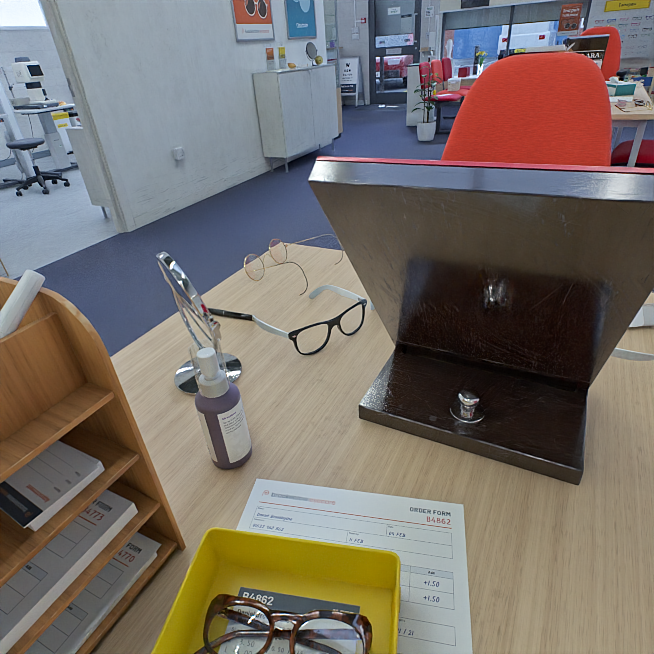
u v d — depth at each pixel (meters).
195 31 3.664
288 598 0.360
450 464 0.470
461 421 0.489
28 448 0.269
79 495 0.313
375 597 0.357
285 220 3.431
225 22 3.934
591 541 0.390
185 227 3.459
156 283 2.628
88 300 2.502
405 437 0.507
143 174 3.486
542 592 0.357
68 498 0.308
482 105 1.136
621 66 7.288
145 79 3.341
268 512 0.436
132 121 3.312
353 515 0.427
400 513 0.425
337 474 0.470
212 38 3.838
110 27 3.028
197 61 3.742
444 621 0.344
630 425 0.498
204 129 3.957
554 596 0.354
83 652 0.334
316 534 0.413
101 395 0.307
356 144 5.815
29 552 0.279
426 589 0.365
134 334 2.154
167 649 0.311
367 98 9.406
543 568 0.373
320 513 0.431
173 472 0.488
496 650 0.326
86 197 4.469
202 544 0.359
